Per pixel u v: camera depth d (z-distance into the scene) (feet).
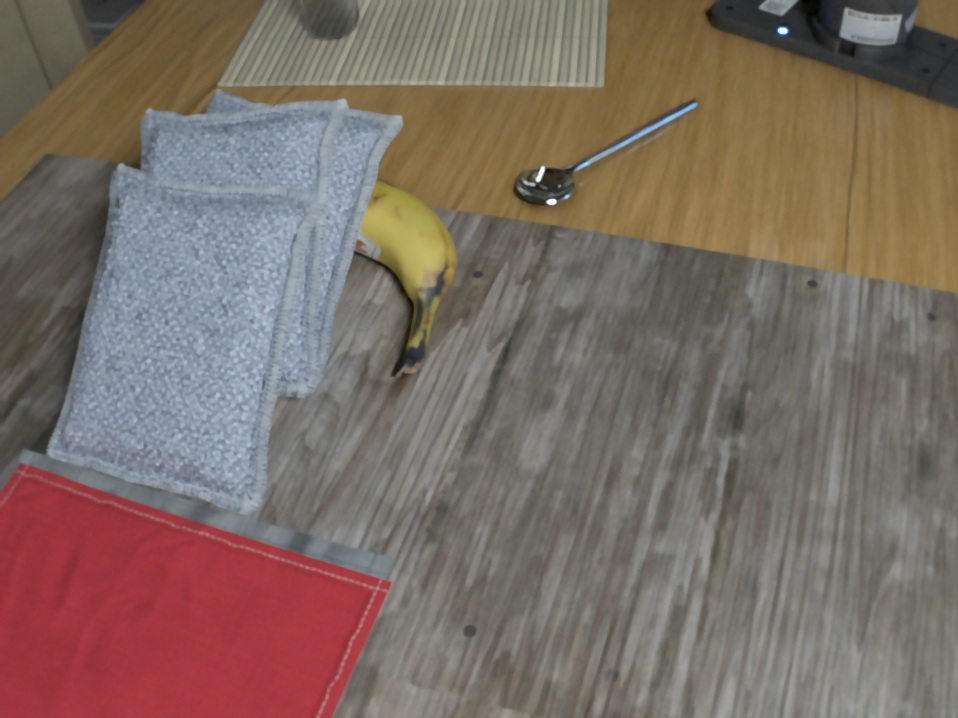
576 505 1.288
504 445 1.363
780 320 1.492
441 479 1.330
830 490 1.277
